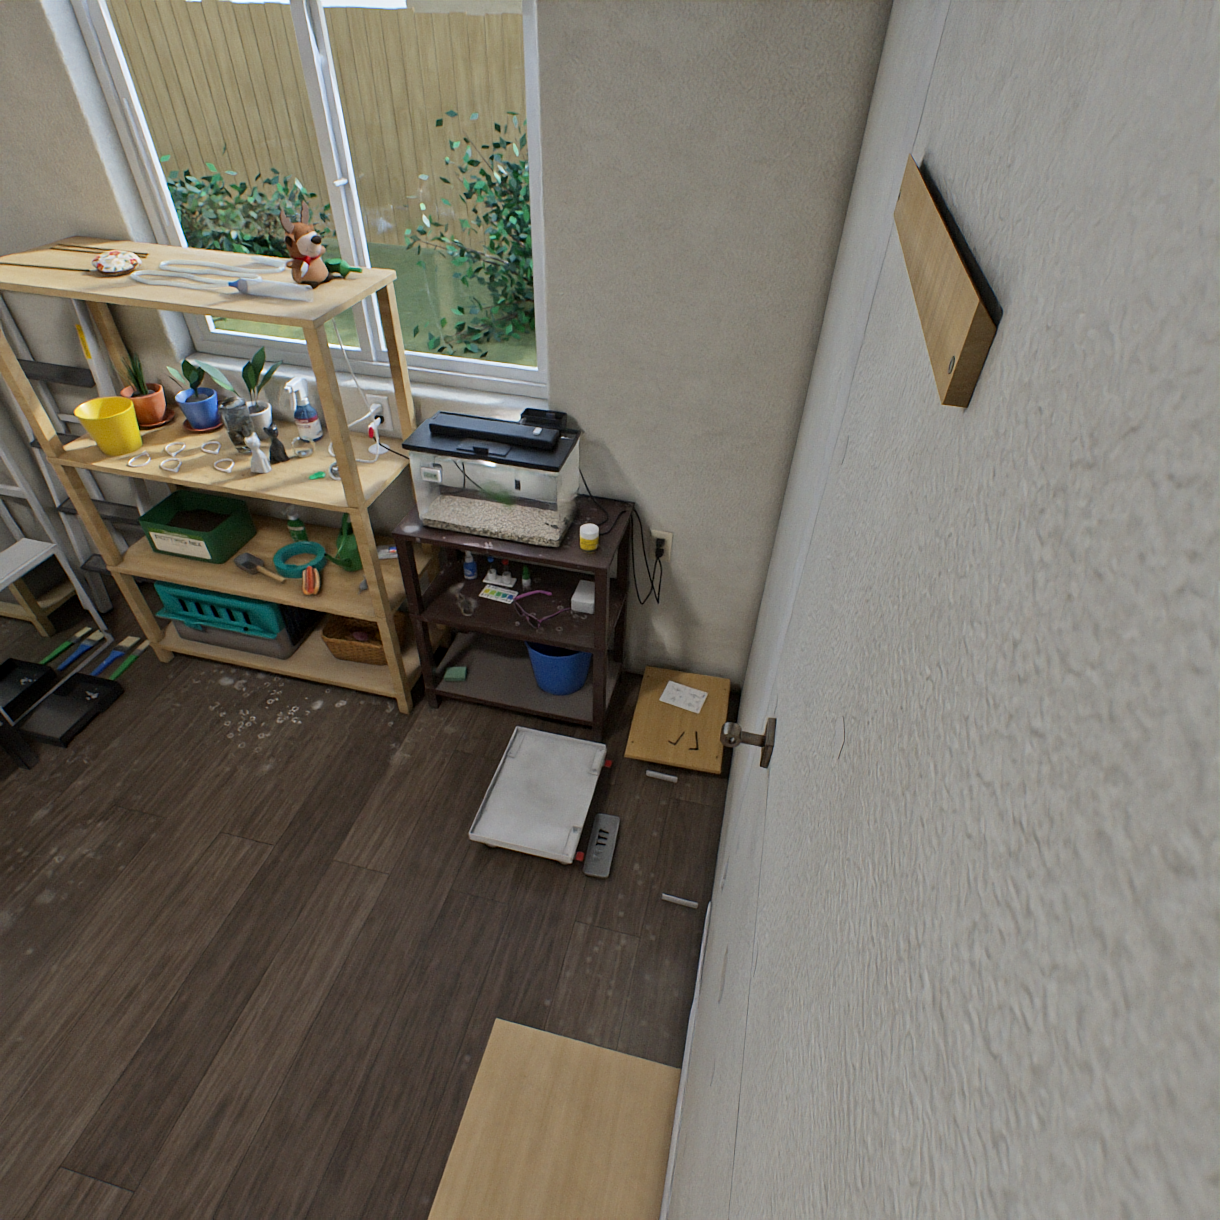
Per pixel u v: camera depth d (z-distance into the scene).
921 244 0.483
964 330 0.329
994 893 0.219
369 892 1.970
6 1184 1.471
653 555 2.267
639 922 1.930
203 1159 1.512
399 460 2.102
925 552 0.374
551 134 1.590
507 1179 1.503
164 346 2.196
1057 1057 0.169
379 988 1.782
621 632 2.440
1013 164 0.342
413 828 2.124
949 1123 0.221
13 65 1.765
